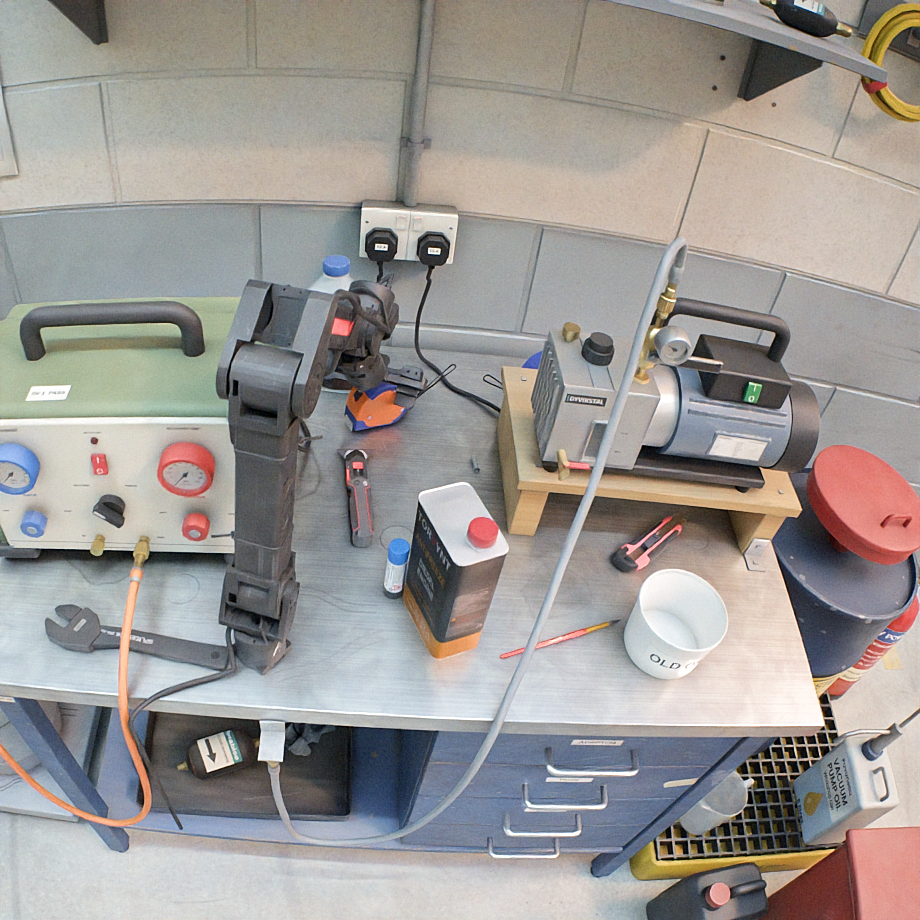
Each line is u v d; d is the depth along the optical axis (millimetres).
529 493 998
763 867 1560
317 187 1080
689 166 985
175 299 938
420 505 843
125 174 1059
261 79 933
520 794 1191
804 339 1213
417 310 1261
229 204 1110
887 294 1098
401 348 1310
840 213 995
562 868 1629
